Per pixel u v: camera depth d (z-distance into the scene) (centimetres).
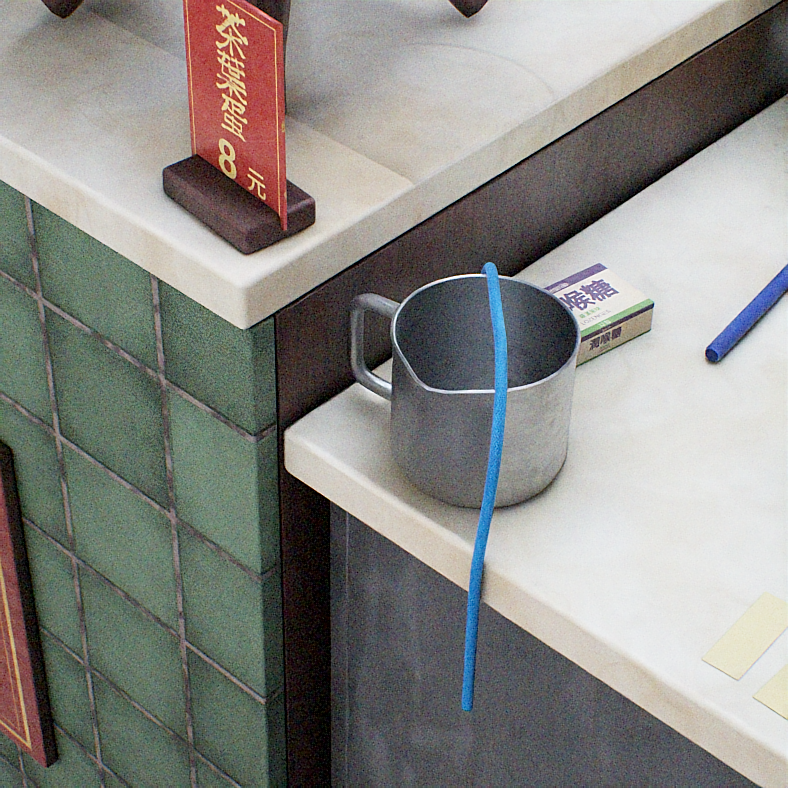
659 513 90.9
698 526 90.3
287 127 98.3
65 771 134.1
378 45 105.0
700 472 93.2
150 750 121.8
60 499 113.3
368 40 105.4
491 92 101.4
